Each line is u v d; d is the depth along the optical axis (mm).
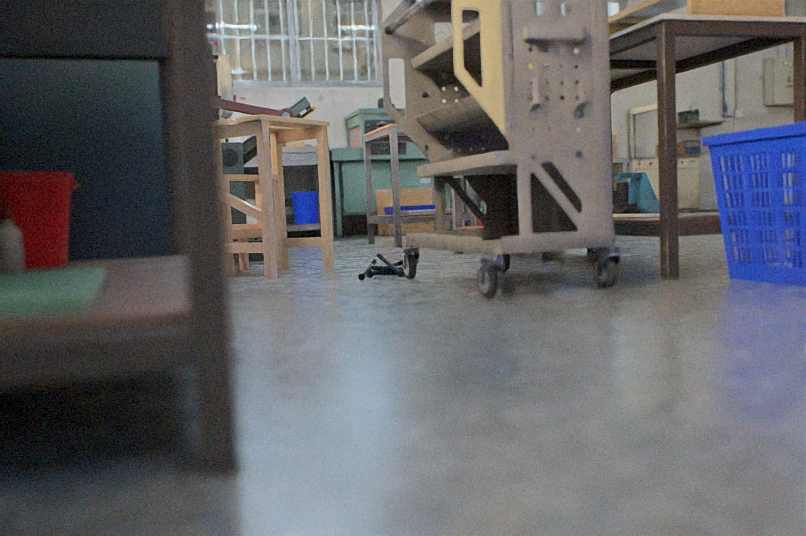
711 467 733
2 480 790
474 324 1663
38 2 1388
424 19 2659
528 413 947
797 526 598
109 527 656
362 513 661
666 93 2310
